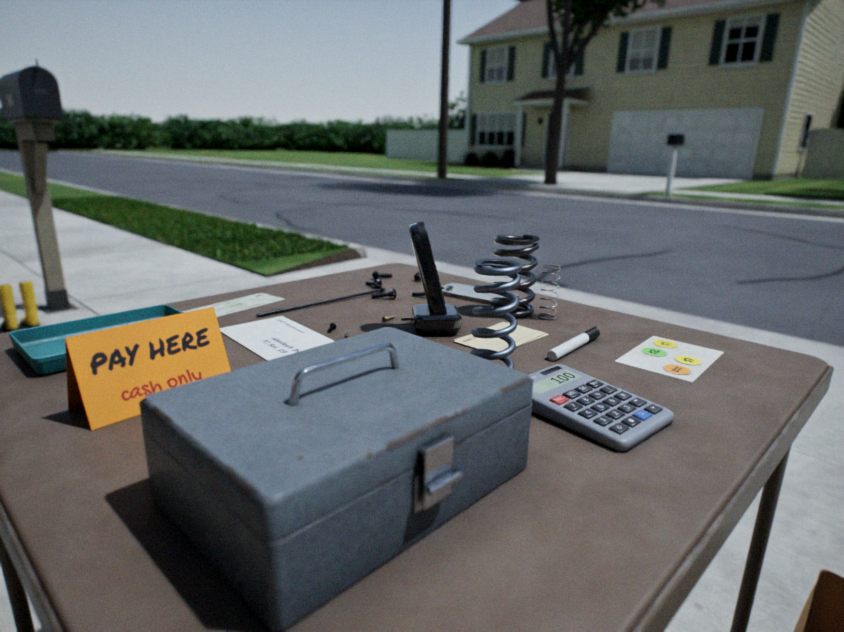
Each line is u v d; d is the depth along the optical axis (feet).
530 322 2.888
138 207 25.253
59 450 1.624
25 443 1.657
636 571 1.204
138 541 1.264
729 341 2.662
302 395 1.351
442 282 3.685
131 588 1.132
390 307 3.102
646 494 1.473
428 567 1.204
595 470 1.578
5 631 3.788
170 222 21.636
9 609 3.964
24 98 8.792
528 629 1.055
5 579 2.723
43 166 9.758
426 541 1.282
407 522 1.230
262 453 1.097
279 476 1.023
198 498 1.164
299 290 3.417
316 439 1.153
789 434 1.913
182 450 1.175
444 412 1.280
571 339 2.501
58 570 1.175
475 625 1.061
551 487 1.495
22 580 1.287
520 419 1.489
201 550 1.216
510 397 1.427
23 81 8.736
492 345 2.522
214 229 20.444
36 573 1.185
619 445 1.665
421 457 1.209
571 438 1.748
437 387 1.410
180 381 1.947
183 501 1.236
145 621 1.055
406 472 1.191
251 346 2.455
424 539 1.289
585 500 1.443
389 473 1.149
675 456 1.658
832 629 2.694
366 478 1.102
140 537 1.277
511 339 2.084
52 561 1.199
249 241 18.161
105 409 1.769
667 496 1.466
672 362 2.381
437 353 1.639
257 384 1.407
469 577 1.178
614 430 1.703
